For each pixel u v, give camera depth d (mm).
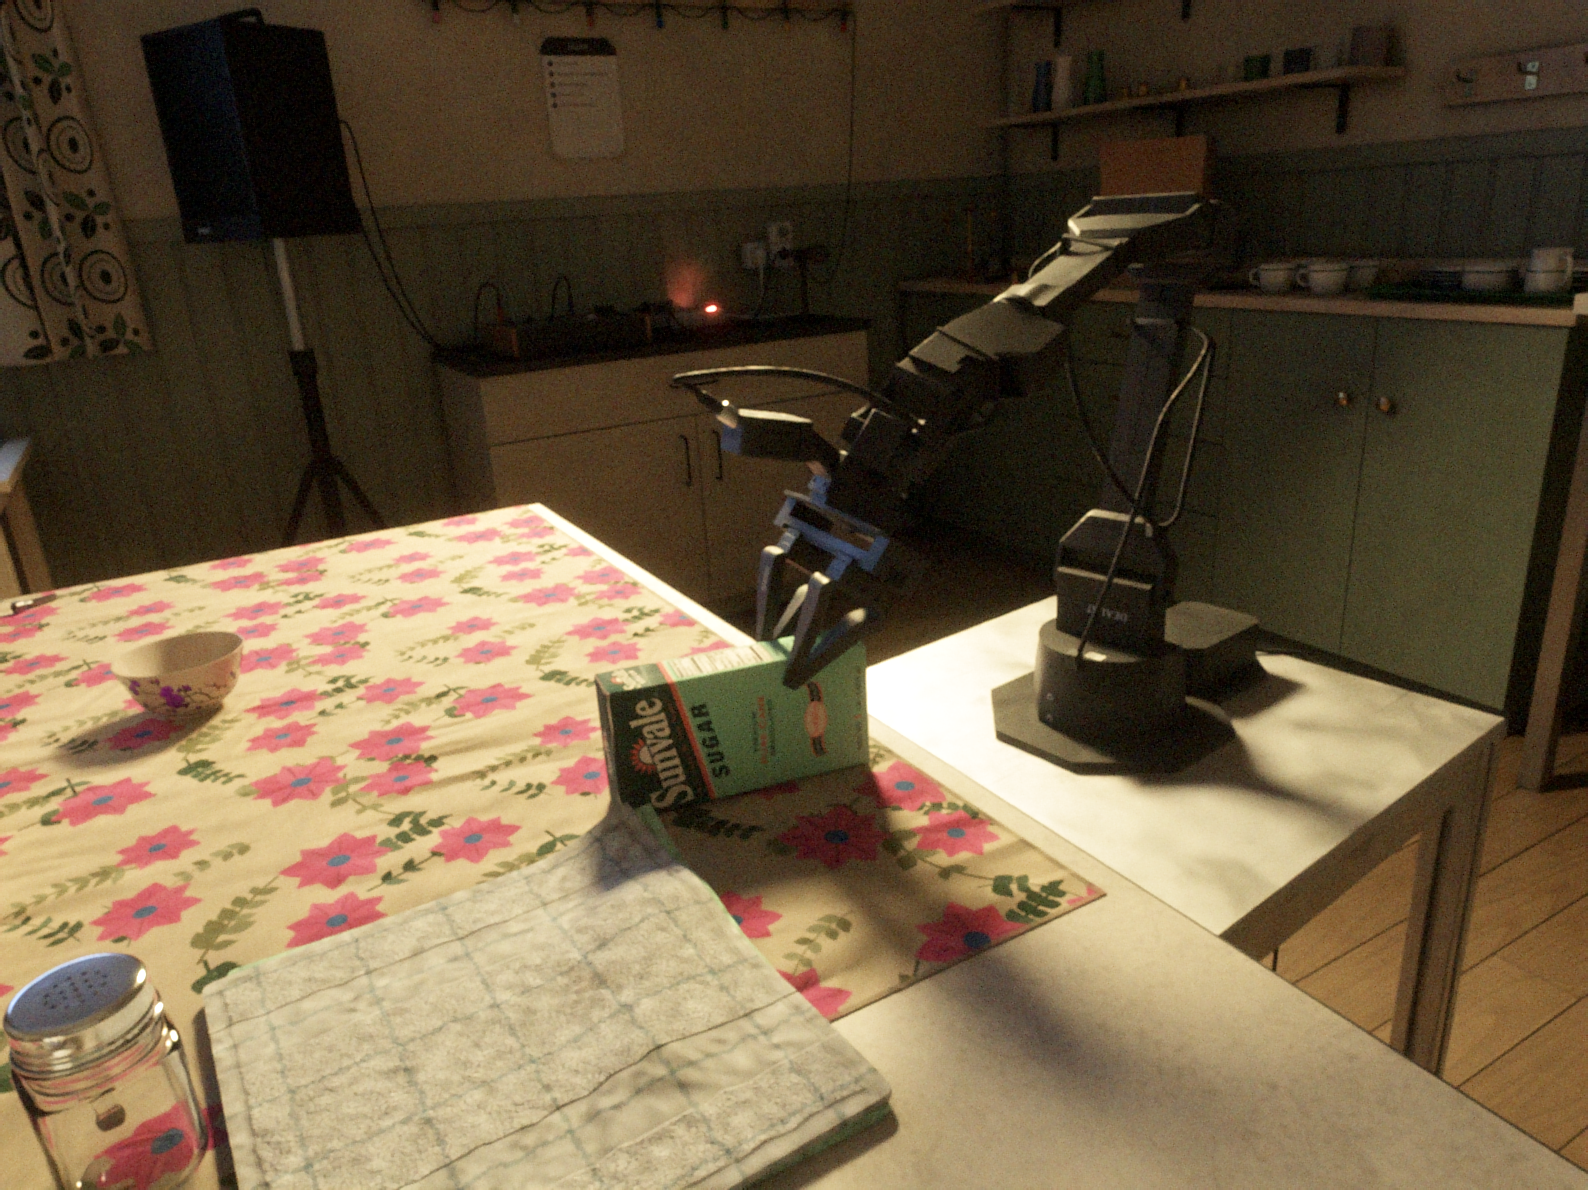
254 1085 486
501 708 871
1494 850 1856
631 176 3061
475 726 842
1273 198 2850
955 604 3133
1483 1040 1454
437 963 560
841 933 576
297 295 2506
